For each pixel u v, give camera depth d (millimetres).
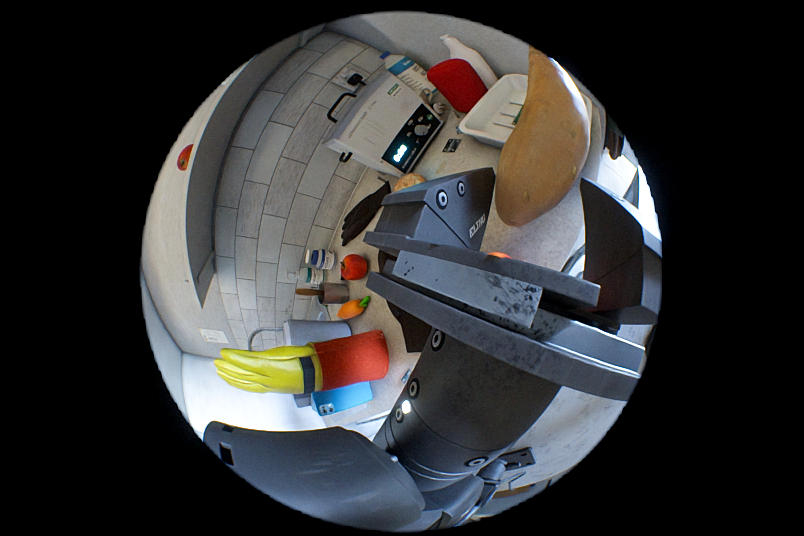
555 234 132
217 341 444
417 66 179
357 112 174
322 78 169
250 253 416
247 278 454
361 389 327
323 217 525
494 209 195
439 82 143
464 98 167
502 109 156
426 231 56
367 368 272
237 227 332
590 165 68
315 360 211
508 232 180
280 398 654
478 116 172
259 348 694
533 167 55
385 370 305
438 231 61
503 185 84
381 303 345
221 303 405
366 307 384
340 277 506
